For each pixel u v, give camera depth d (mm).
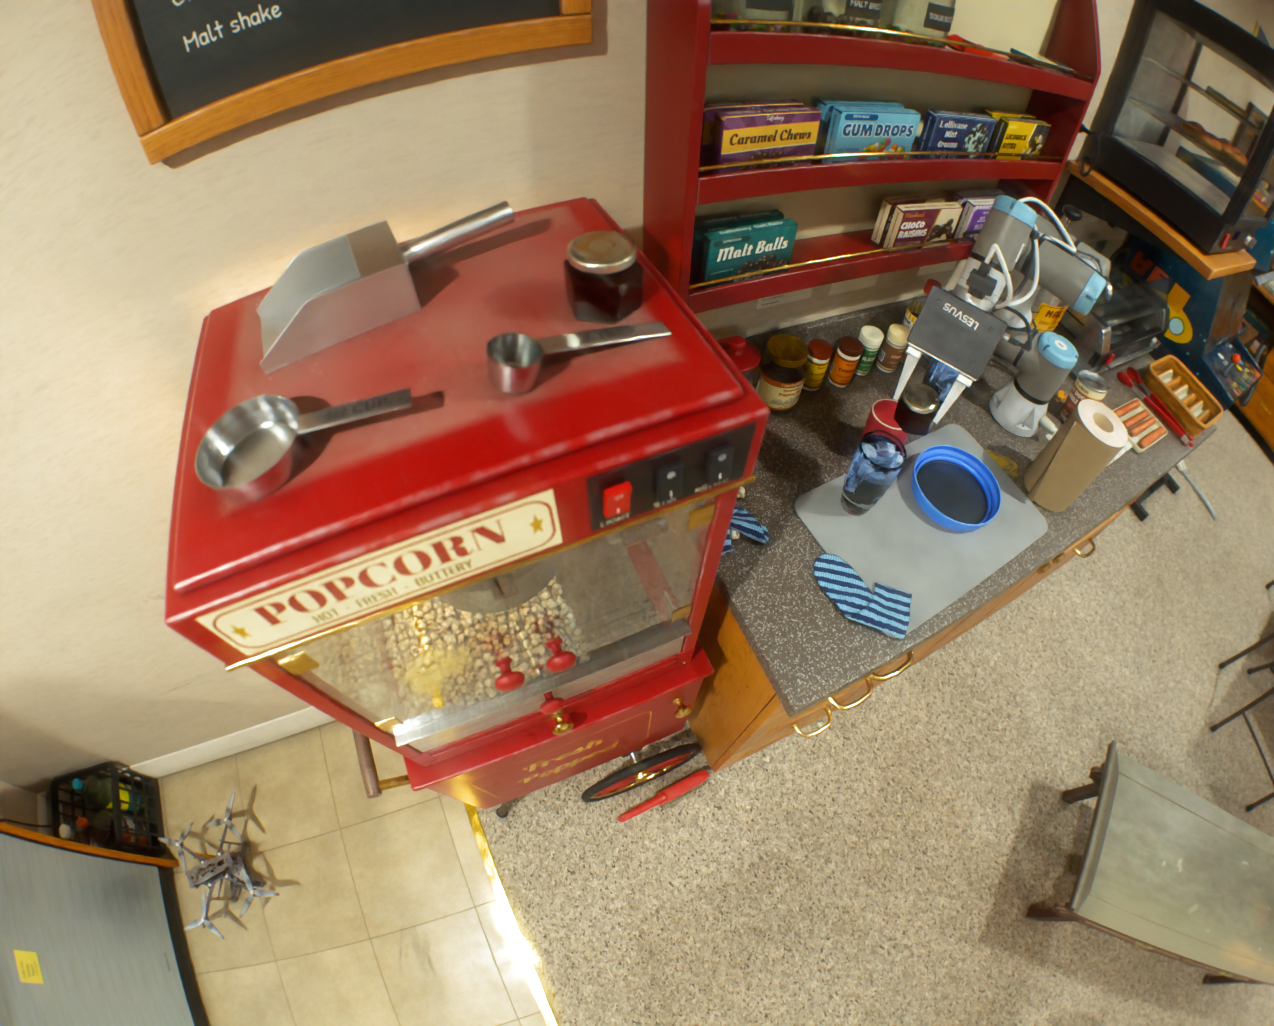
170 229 475
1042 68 628
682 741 1585
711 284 775
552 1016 1150
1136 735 1511
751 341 1033
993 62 571
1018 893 1277
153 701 1123
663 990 1198
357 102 480
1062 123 737
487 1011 1149
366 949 1216
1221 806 1304
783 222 748
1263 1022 699
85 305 473
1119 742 1505
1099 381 1002
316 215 557
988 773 1494
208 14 324
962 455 985
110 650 919
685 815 1466
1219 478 2188
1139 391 1136
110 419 596
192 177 448
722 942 1269
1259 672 1578
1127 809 1083
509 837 1423
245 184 487
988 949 1195
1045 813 1404
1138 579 1862
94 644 881
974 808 1437
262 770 1474
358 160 531
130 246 461
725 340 946
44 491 601
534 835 1429
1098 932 1161
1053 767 1484
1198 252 767
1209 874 926
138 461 667
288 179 508
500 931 1276
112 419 598
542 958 1241
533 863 1385
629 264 417
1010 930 1217
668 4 471
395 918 1274
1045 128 737
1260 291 2015
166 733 1263
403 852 1380
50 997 524
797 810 1467
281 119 454
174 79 354
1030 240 638
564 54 529
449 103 525
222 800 1406
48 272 415
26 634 757
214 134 413
